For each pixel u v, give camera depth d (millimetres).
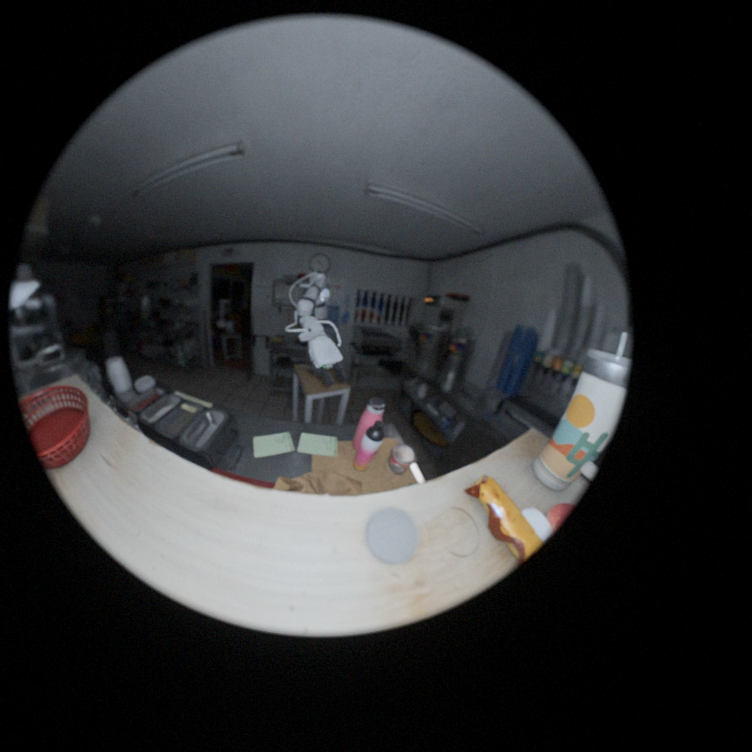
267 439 411
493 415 506
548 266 381
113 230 762
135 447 92
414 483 253
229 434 358
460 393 948
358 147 485
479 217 681
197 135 301
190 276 1968
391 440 432
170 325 2056
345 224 1466
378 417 361
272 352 1929
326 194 969
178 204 843
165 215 940
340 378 469
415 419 1432
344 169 673
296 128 387
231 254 2005
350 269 2100
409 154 447
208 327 2377
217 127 298
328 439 443
